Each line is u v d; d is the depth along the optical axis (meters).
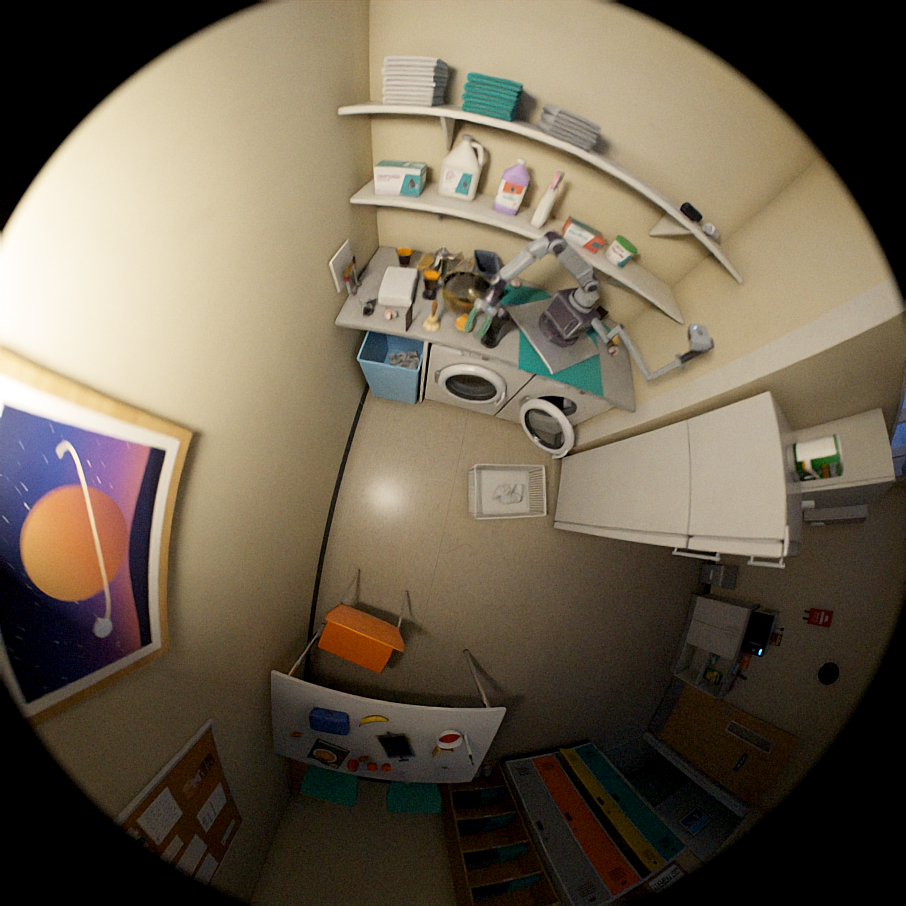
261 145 0.188
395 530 1.692
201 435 0.429
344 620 0.901
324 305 0.827
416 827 0.619
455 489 1.796
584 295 0.773
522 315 1.058
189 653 0.348
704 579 1.889
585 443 1.544
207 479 0.471
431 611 1.613
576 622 1.711
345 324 0.968
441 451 1.833
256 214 0.318
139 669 0.174
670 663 1.714
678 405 0.798
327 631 1.104
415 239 1.019
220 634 0.500
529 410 1.499
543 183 0.582
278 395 0.731
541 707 1.515
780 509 0.315
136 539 0.245
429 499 1.760
